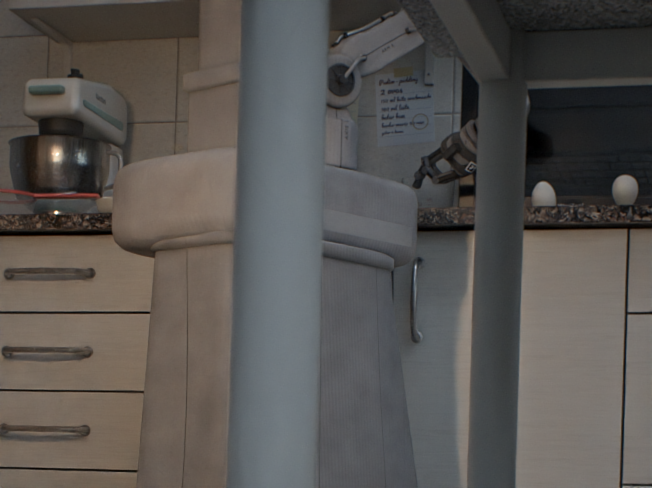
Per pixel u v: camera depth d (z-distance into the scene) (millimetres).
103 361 3234
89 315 3243
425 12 1349
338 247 2718
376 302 2798
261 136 745
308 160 747
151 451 2703
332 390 2706
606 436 2986
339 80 2828
